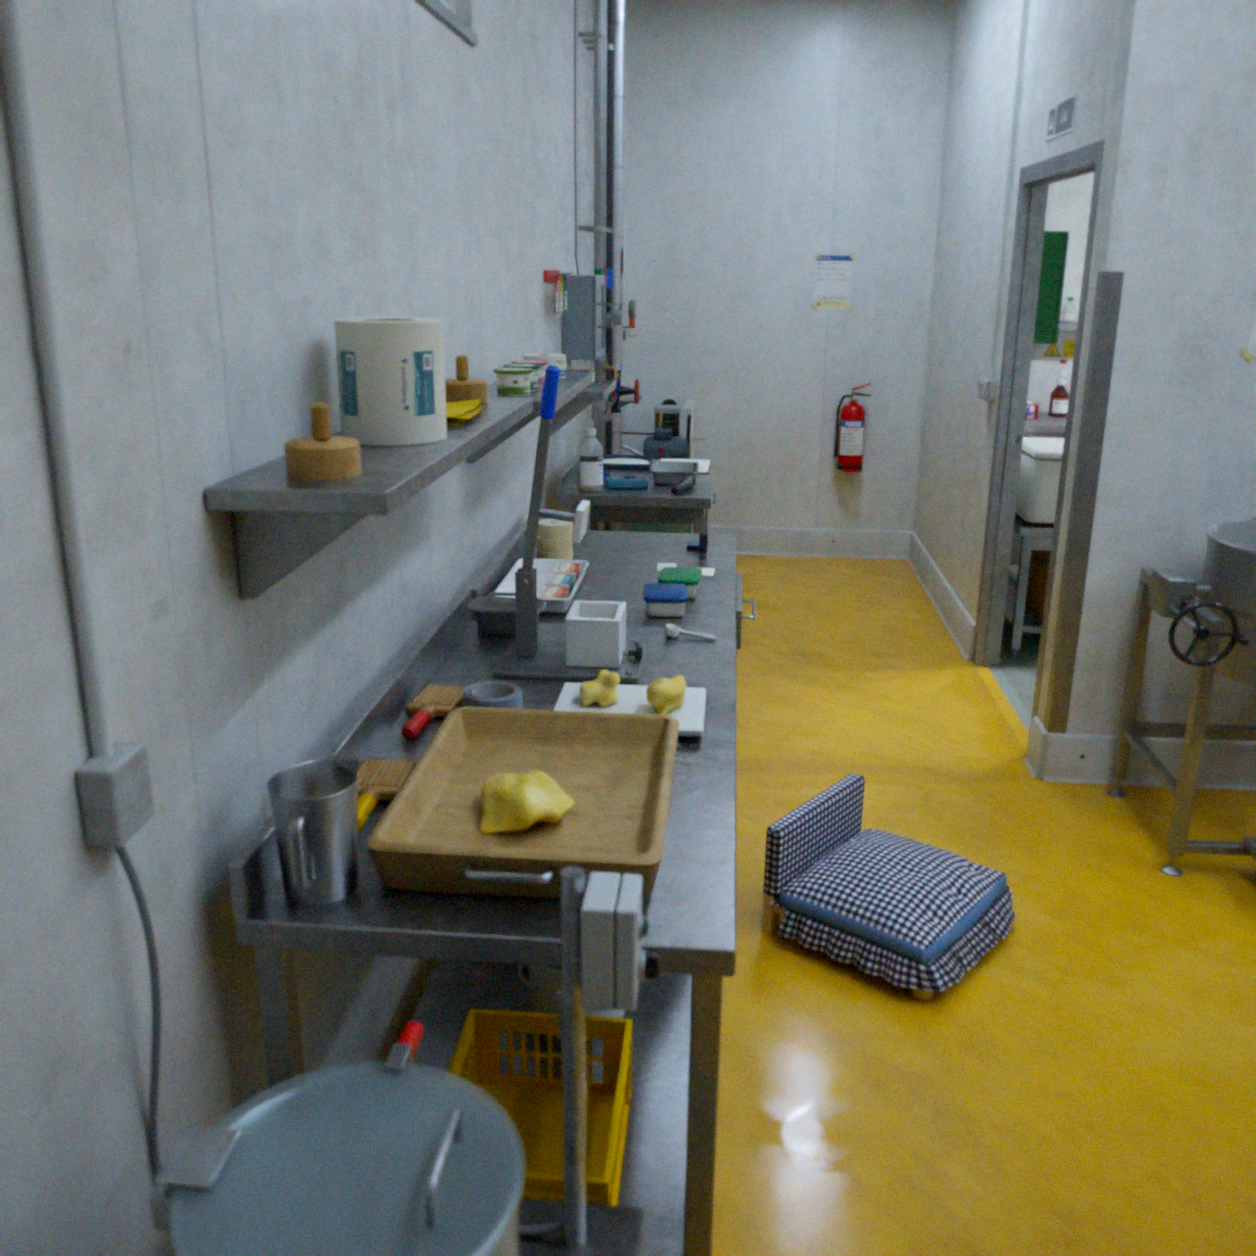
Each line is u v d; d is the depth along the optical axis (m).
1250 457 3.644
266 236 1.642
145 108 1.290
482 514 3.168
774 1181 2.228
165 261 1.352
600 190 4.803
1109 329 3.569
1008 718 4.555
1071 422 3.813
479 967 2.530
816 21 6.248
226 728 1.569
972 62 5.642
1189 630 3.824
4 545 1.068
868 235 6.548
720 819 1.779
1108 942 3.035
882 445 6.886
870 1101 2.447
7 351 1.060
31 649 1.116
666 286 6.730
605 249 5.024
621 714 1.991
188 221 1.405
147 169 1.301
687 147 6.497
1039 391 6.713
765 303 6.708
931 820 3.706
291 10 1.696
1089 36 3.733
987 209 5.212
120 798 1.213
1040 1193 2.200
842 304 6.669
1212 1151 2.305
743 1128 2.368
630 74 6.411
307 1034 1.924
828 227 6.555
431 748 1.843
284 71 1.680
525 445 3.795
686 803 1.832
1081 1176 2.242
